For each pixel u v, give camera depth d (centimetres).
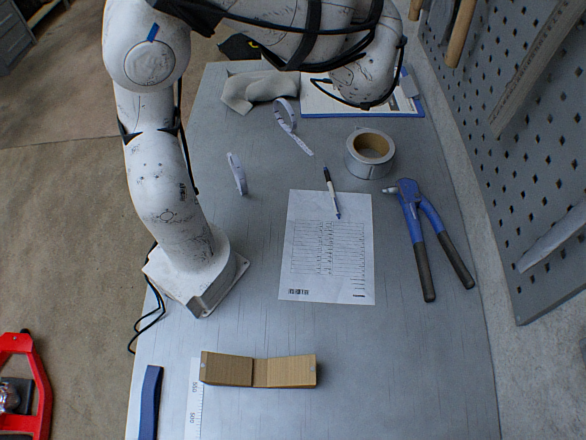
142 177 39.7
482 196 57.4
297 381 48.8
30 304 151.5
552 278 37.5
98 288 157.1
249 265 64.3
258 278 63.3
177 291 54.1
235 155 68.4
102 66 261.0
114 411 127.1
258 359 53.9
